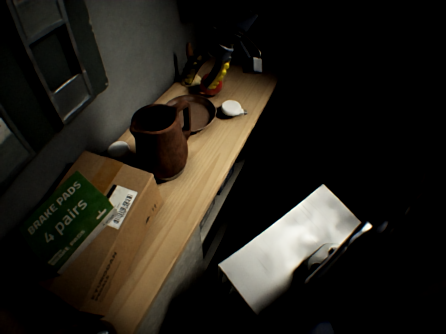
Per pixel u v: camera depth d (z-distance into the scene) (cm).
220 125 74.8
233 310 107.7
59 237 33.6
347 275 35.0
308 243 57.0
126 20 53.8
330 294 33.3
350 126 209.3
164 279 47.7
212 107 76.9
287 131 201.0
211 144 70.0
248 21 36.2
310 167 178.9
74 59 42.5
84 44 44.1
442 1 13.4
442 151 17.9
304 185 169.1
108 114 62.9
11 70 31.4
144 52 66.0
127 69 62.6
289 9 113.8
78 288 34.4
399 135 206.7
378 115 222.7
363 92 245.9
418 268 110.7
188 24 80.2
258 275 52.3
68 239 33.8
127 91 66.5
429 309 15.4
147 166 55.4
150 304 44.6
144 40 63.6
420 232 22.6
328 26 278.4
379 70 284.3
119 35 54.1
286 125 205.4
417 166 172.0
